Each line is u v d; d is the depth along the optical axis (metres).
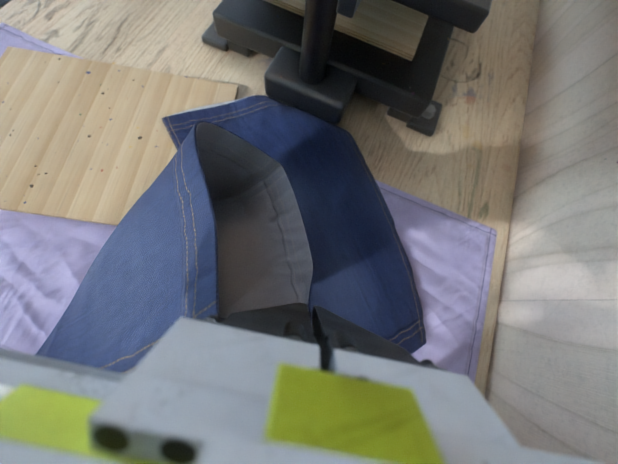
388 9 0.267
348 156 0.257
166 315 0.103
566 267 0.196
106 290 0.135
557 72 0.295
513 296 0.231
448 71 0.322
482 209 0.267
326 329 0.094
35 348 0.187
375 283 0.216
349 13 0.171
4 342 0.186
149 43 0.282
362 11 0.261
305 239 0.156
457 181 0.274
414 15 0.268
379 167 0.268
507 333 0.222
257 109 0.252
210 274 0.097
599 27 0.260
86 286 0.149
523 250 0.241
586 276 0.180
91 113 0.241
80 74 0.252
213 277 0.095
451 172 0.276
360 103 0.290
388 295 0.215
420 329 0.216
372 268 0.221
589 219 0.194
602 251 0.177
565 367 0.170
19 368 0.056
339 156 0.254
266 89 0.252
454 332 0.225
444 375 0.070
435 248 0.247
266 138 0.248
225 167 0.177
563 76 0.283
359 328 0.106
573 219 0.206
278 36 0.246
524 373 0.194
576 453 0.147
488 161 0.286
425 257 0.243
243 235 0.190
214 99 0.261
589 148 0.218
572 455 0.148
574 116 0.246
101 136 0.235
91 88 0.249
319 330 0.102
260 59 0.293
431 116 0.283
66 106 0.240
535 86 0.324
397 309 0.214
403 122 0.289
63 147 0.228
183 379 0.052
